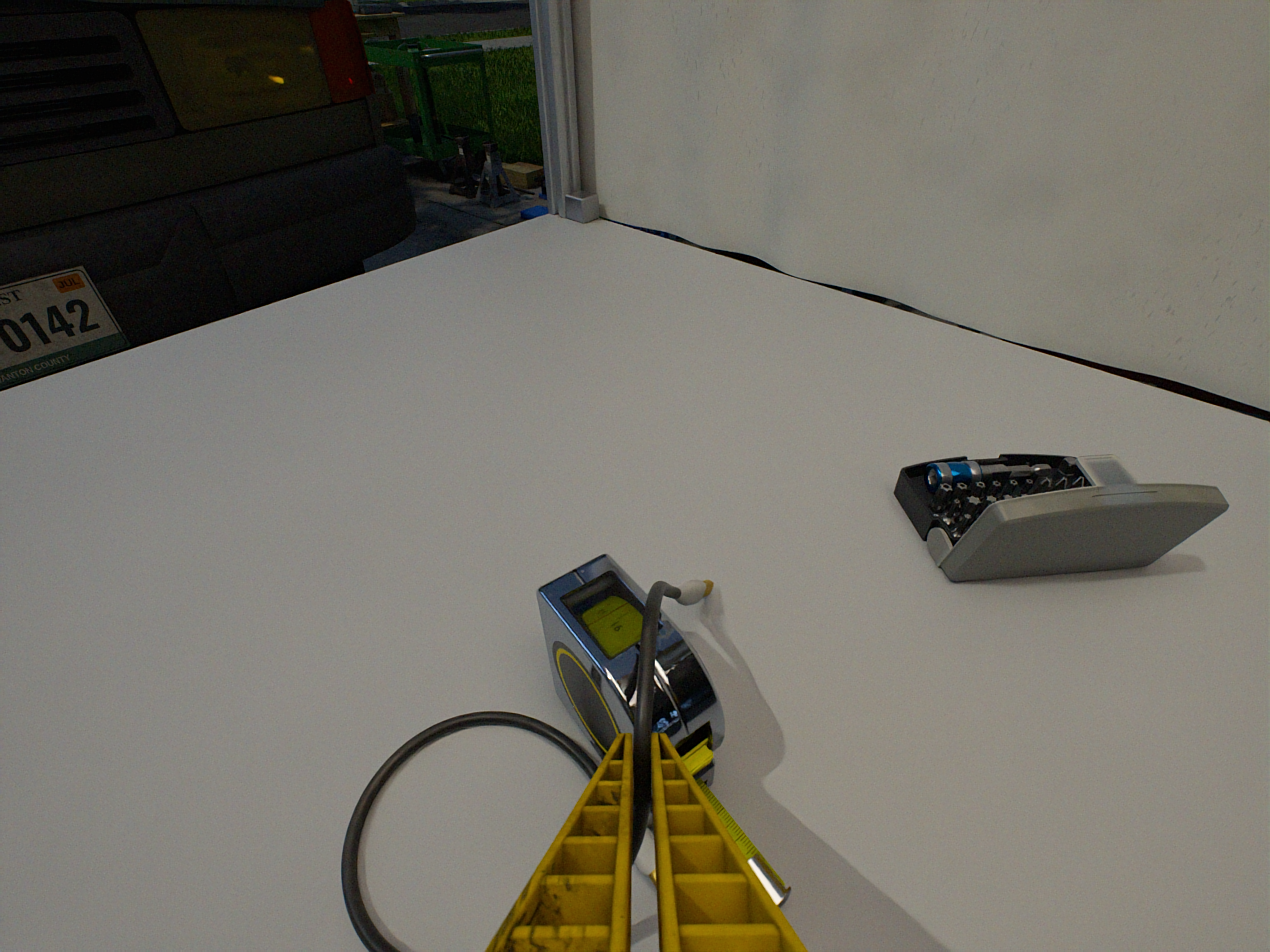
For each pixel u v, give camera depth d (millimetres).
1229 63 341
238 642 272
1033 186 424
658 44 568
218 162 1184
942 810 217
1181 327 417
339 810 218
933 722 242
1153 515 259
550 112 652
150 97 1062
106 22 984
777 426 395
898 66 447
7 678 258
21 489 350
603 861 108
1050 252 435
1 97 926
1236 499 341
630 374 445
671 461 368
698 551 312
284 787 224
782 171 547
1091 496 253
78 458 372
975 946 188
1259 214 367
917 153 470
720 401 417
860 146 489
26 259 972
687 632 275
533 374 445
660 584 207
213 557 310
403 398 421
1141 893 198
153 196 1121
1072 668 260
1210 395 526
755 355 465
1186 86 356
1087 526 261
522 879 202
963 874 202
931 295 509
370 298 545
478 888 200
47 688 255
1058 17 375
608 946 82
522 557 309
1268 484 350
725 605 286
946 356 463
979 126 431
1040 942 188
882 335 489
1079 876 202
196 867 204
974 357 462
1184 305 409
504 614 283
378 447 379
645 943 188
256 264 1241
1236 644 269
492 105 5622
